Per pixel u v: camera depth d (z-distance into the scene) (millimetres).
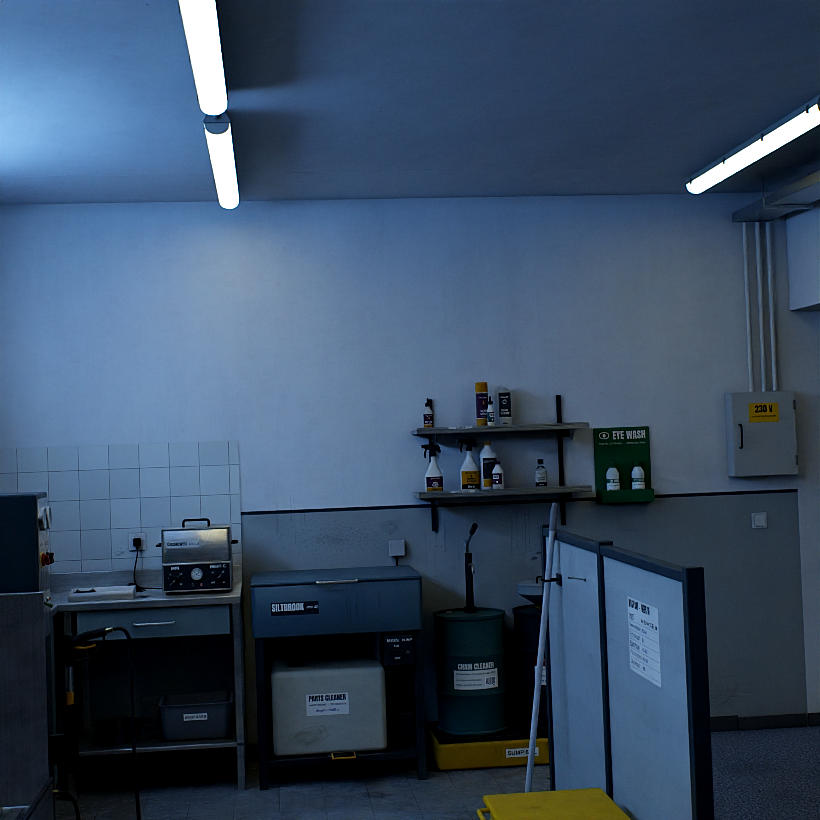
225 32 3974
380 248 6804
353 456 6756
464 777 6170
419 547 6777
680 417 6947
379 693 6232
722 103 5068
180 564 6217
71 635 4557
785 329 7023
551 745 4880
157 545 6283
